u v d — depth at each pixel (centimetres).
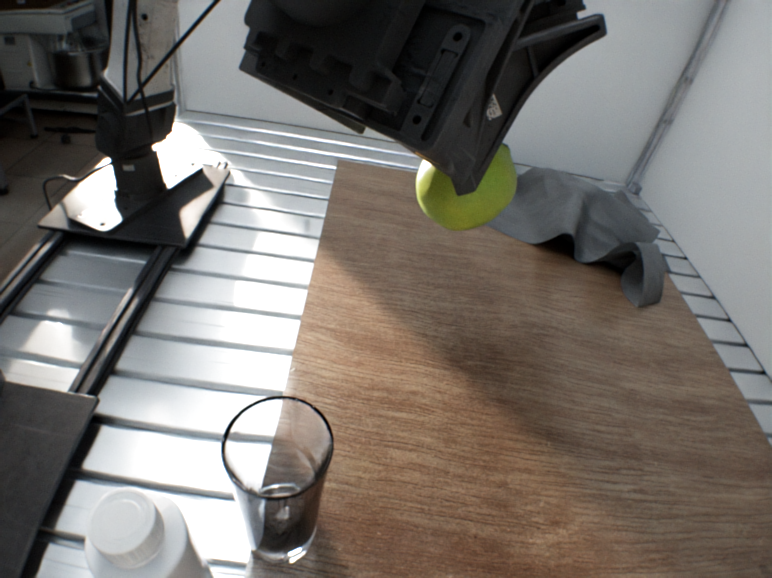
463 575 33.5
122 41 41.7
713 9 71.9
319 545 33.4
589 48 78.8
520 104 23.6
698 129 77.8
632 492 41.1
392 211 71.2
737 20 68.2
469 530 36.3
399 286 57.8
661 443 46.0
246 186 70.1
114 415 38.2
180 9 74.9
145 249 55.1
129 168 53.5
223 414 40.5
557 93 84.7
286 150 81.0
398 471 39.2
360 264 59.8
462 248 66.8
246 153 77.7
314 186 73.3
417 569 33.3
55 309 45.5
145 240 52.5
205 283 52.5
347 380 45.5
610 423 47.0
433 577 33.0
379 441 41.1
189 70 82.2
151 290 49.1
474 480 39.7
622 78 82.2
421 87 14.9
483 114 19.8
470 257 65.5
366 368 47.1
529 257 68.2
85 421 34.6
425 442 41.8
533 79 22.6
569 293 63.1
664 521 39.2
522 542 36.1
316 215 67.3
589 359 53.9
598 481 41.5
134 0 36.0
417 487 38.4
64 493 32.3
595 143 91.3
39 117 217.4
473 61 13.9
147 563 18.8
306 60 16.0
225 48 79.7
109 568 18.3
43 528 30.0
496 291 60.6
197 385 43.2
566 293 63.0
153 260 51.0
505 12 14.1
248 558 31.7
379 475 38.6
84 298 47.4
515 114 24.1
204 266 54.7
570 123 88.7
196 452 37.4
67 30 189.8
